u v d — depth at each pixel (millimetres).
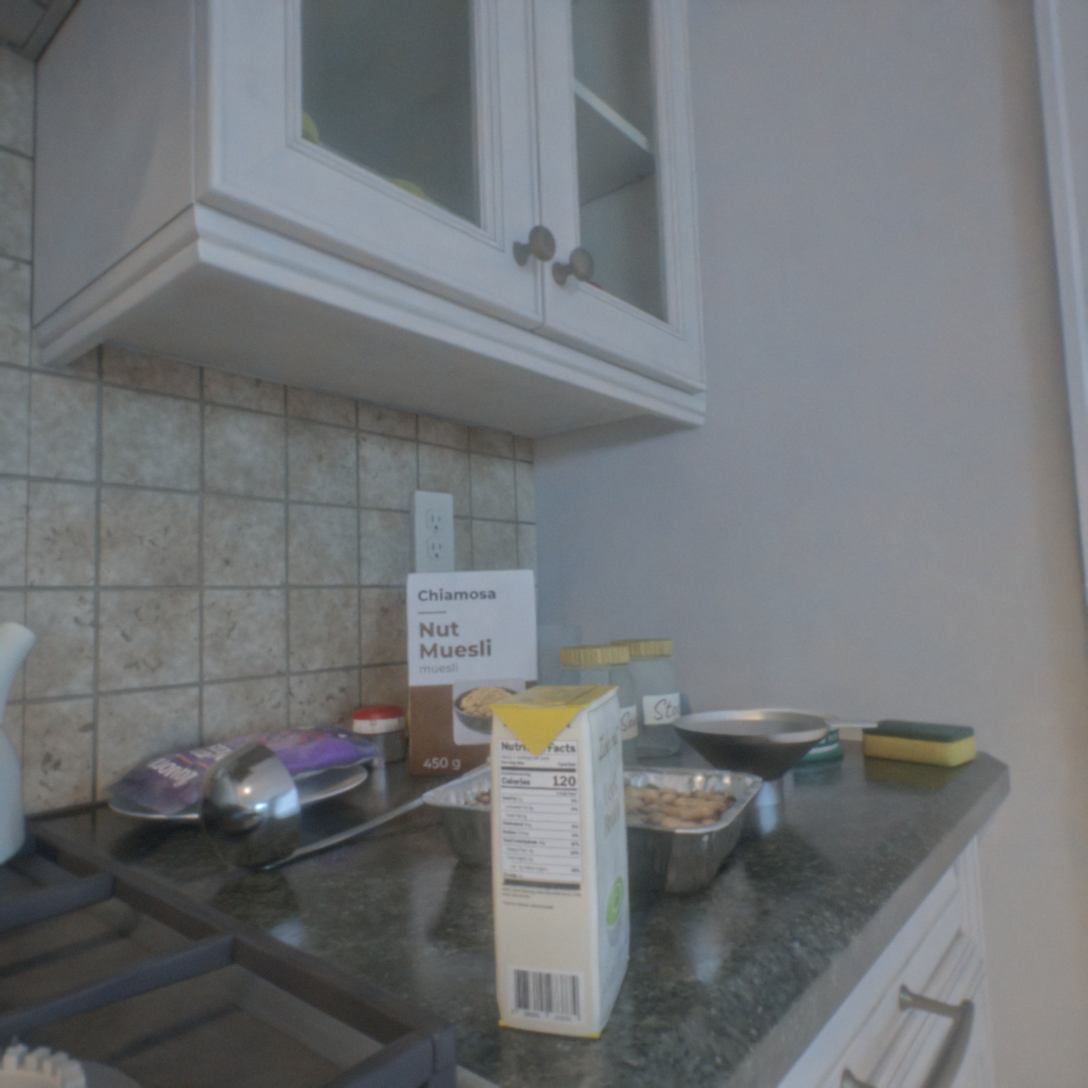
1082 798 763
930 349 869
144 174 550
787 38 995
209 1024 341
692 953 376
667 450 1089
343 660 936
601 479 1162
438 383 923
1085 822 760
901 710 875
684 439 1072
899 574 882
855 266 927
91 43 630
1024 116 817
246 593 846
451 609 810
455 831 509
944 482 855
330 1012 283
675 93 1006
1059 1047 767
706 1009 327
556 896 311
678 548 1071
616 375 881
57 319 667
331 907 450
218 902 464
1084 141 765
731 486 1022
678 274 972
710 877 458
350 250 577
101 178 604
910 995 560
